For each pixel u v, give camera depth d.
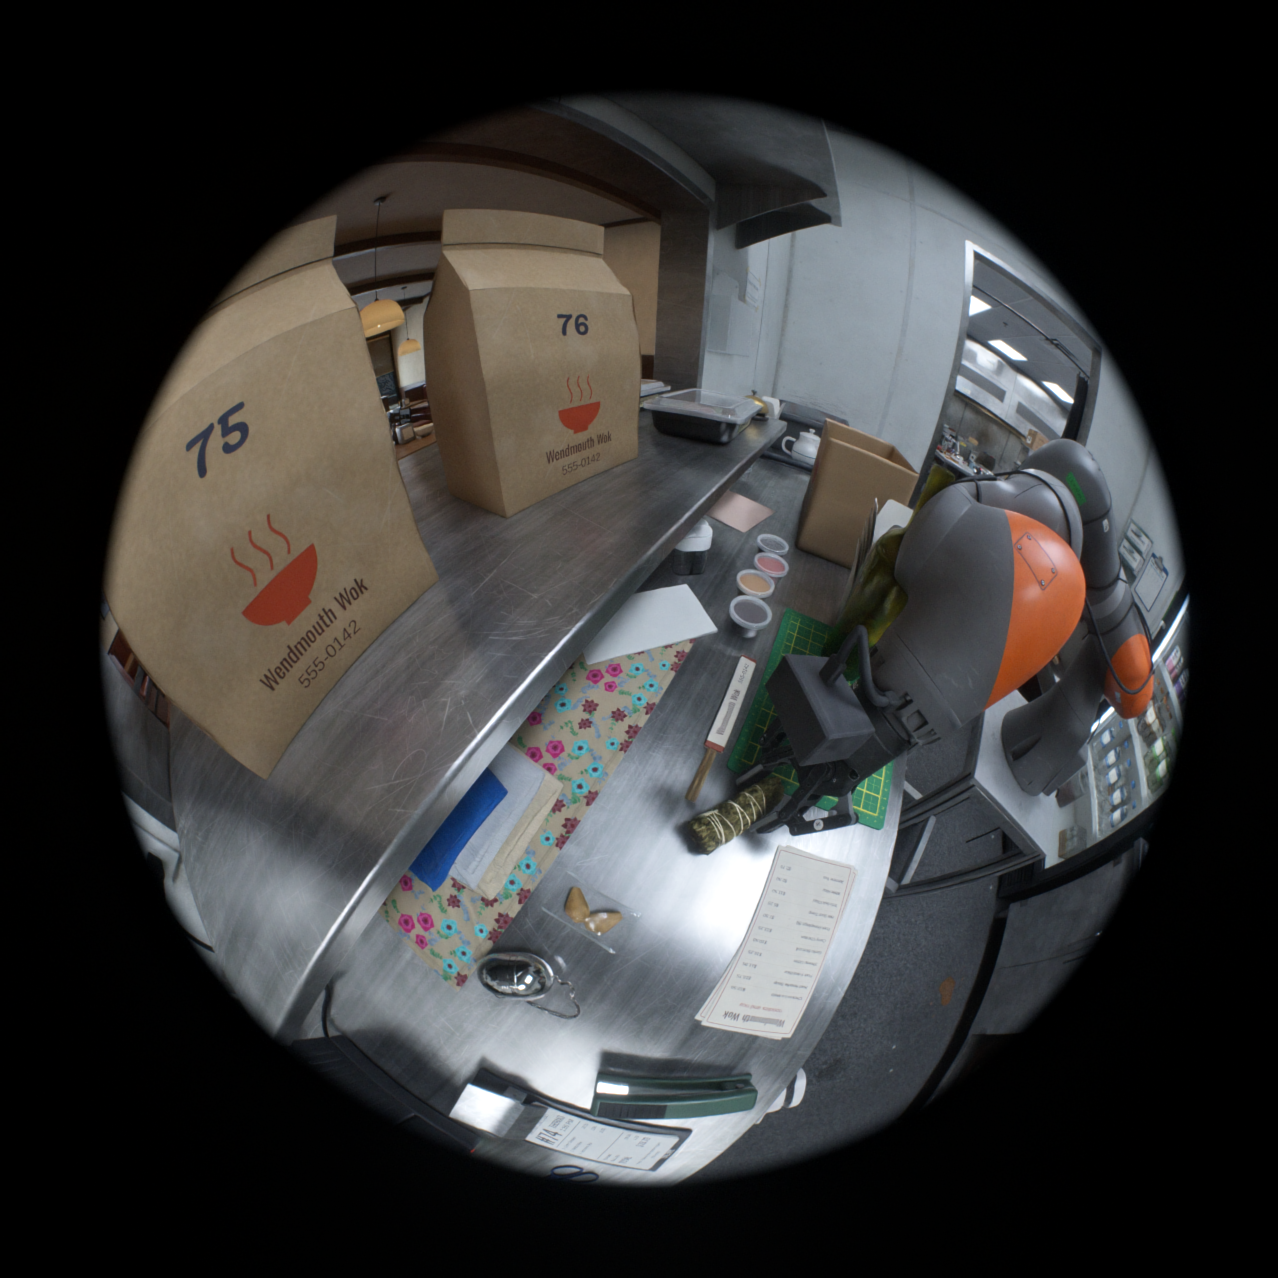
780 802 0.329
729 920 0.246
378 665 0.170
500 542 0.257
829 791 0.237
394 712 0.151
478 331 0.161
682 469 0.370
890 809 0.309
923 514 0.178
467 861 0.252
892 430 1.281
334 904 0.076
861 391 1.238
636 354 0.289
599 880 0.273
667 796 0.336
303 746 0.126
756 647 0.477
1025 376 1.626
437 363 0.204
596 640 0.469
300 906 0.065
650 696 0.418
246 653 0.089
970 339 1.999
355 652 0.169
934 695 0.167
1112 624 0.142
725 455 0.420
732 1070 0.120
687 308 0.561
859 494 0.517
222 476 0.050
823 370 1.271
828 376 1.281
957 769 1.118
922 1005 0.396
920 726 0.180
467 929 0.219
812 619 0.517
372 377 0.109
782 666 0.208
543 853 0.286
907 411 1.157
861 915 0.229
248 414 0.050
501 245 0.137
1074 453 0.117
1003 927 0.476
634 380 0.310
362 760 0.130
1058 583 0.093
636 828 0.311
